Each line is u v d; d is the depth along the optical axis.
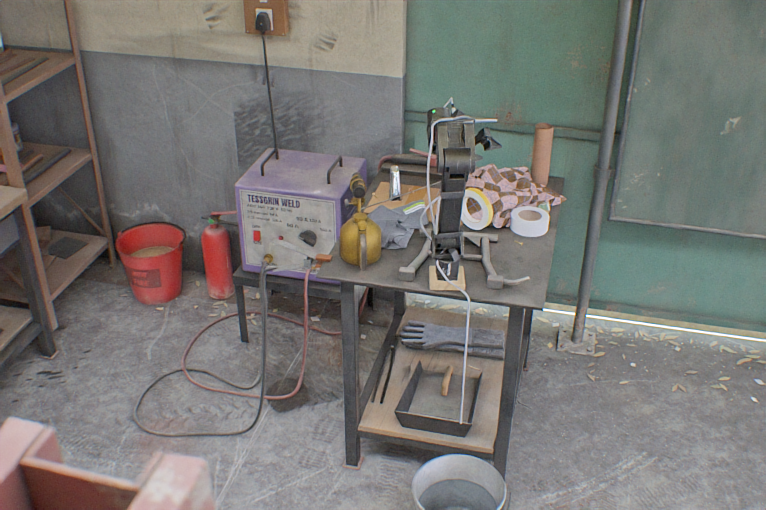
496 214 2.418
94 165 3.339
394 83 2.937
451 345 2.845
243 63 3.039
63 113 3.339
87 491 0.595
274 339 3.183
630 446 2.703
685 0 2.475
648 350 3.143
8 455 0.601
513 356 2.255
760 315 3.098
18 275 3.276
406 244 2.338
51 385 2.928
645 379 2.997
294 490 2.532
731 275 3.046
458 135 1.958
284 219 2.859
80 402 2.855
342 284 2.272
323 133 3.102
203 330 3.209
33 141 3.447
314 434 2.744
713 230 2.815
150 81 3.168
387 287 2.179
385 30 2.848
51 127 3.389
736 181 2.716
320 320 3.297
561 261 3.191
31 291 2.908
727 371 3.035
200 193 3.372
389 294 3.395
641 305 3.202
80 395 2.886
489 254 2.289
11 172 2.856
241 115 3.148
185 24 3.015
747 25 2.465
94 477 0.586
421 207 2.470
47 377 2.965
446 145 1.930
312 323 3.274
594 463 2.638
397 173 2.546
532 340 3.194
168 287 3.343
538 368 3.049
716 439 2.729
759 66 2.516
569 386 2.963
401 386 2.684
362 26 2.860
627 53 2.741
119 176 3.428
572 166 2.988
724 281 3.065
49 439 0.625
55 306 3.346
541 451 2.685
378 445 2.704
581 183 3.012
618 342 3.185
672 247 3.049
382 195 2.598
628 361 3.086
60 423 2.762
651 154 2.743
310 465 2.623
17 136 3.287
